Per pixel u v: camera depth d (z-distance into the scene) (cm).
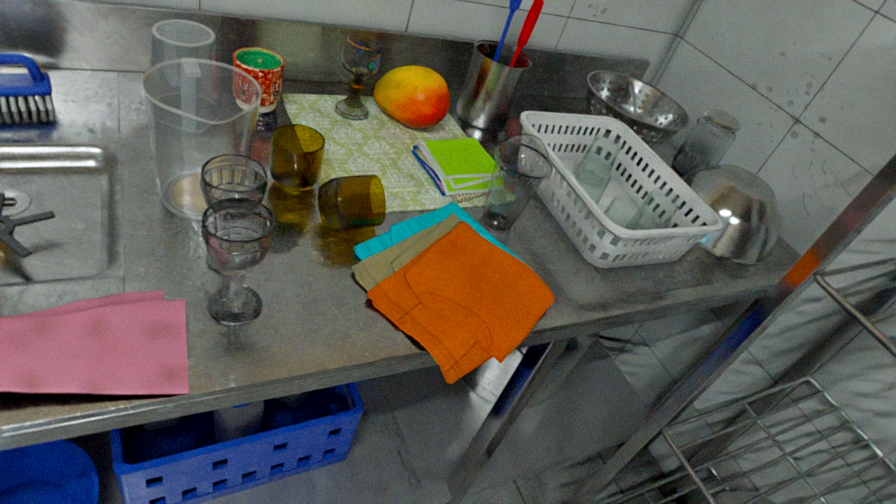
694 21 142.8
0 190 73.2
